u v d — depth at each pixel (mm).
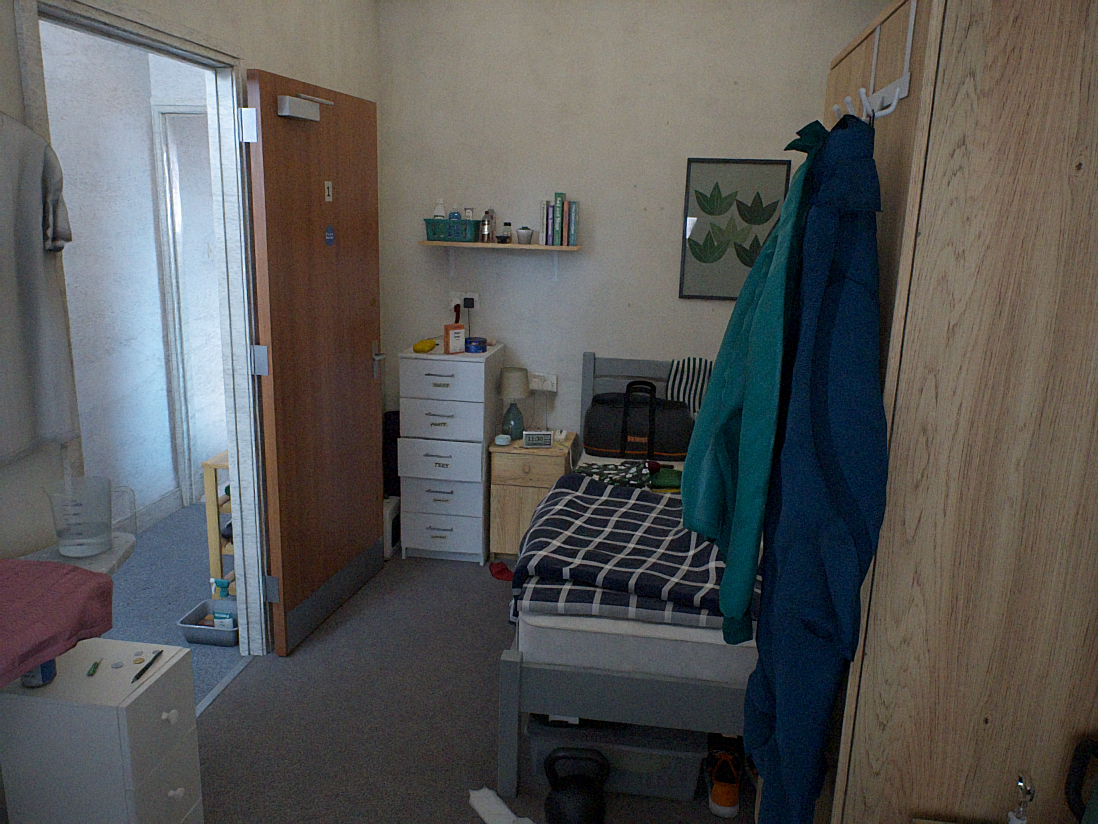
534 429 4226
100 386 3896
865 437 1107
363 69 3753
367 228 3446
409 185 4062
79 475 2057
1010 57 1081
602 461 3813
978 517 1218
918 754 1313
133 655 1958
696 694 2278
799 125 3761
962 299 1154
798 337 1300
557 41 3823
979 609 1248
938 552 1237
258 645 3121
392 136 4021
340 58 3496
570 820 2206
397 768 2530
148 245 4186
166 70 4100
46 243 1827
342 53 3513
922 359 1179
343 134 3191
